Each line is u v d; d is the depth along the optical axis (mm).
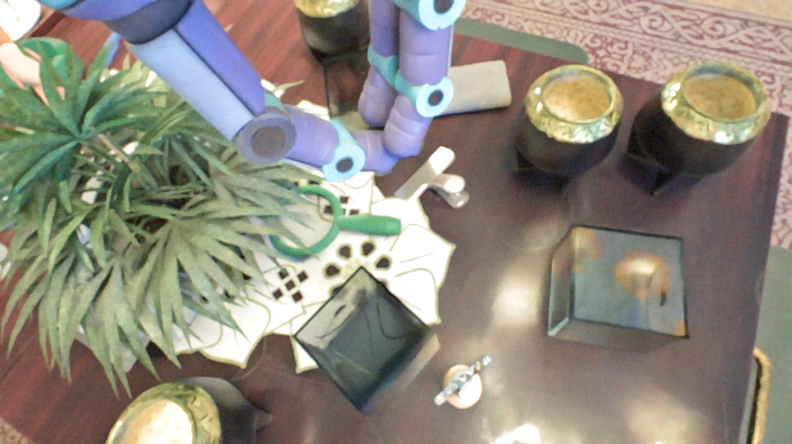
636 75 1208
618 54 1248
